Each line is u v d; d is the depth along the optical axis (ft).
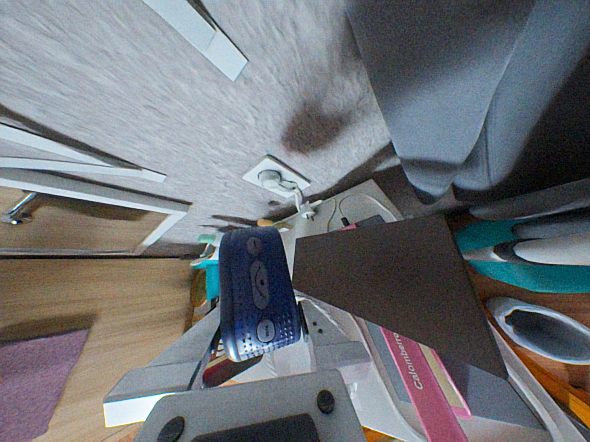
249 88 0.490
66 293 1.364
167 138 0.597
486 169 0.508
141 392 0.188
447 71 0.278
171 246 1.776
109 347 1.369
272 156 0.768
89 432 1.120
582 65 0.291
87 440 1.101
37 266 1.335
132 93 0.455
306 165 0.871
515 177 0.556
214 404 0.164
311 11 0.368
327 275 0.763
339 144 0.767
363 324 0.759
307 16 0.374
